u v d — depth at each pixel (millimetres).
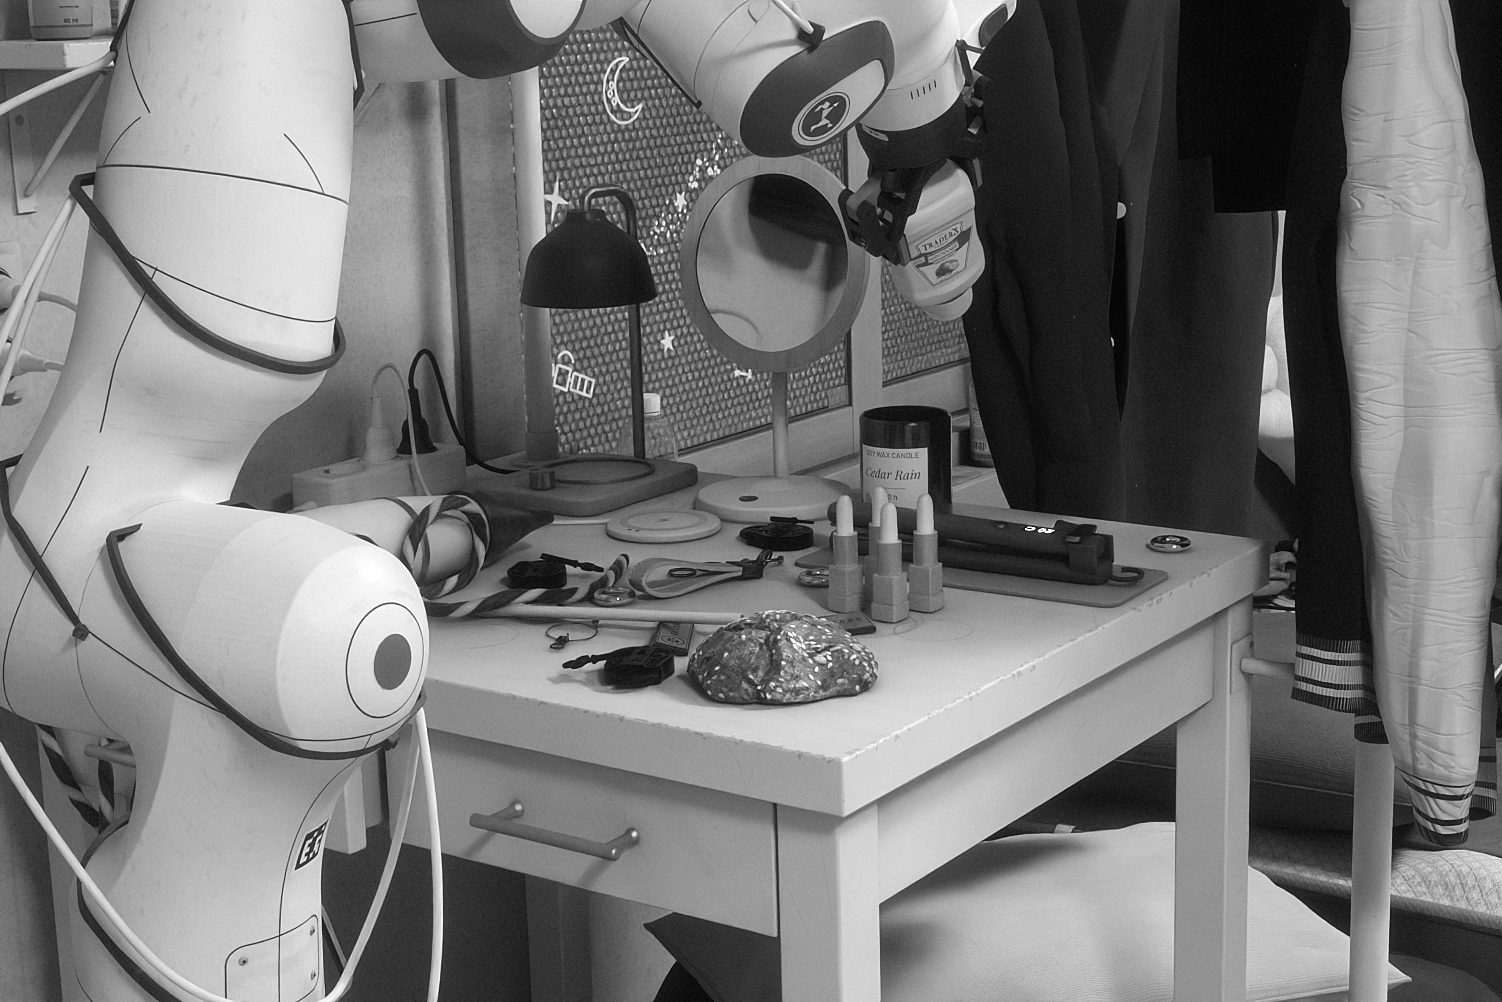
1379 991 2033
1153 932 2130
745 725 1441
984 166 1844
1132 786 2610
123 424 1024
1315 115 1705
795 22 1391
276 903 1044
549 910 2332
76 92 1856
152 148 1005
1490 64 1766
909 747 1435
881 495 1695
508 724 1524
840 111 1452
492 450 2279
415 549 1715
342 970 1101
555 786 1527
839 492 2003
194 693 977
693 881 1474
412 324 2192
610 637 1640
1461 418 1688
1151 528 1909
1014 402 1956
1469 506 1695
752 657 1490
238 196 1005
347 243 2113
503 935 2393
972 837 1564
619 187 2085
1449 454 1688
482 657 1601
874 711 1461
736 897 1456
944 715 1466
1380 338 1699
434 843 1029
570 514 2006
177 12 1011
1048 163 1835
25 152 1819
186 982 1019
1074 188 1882
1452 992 2219
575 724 1490
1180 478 2152
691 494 2080
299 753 978
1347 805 2484
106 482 1032
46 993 1925
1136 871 2224
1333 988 2131
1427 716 1731
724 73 1433
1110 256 2032
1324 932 2180
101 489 1031
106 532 1024
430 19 1062
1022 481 1987
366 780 1621
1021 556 1757
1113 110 2015
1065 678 1595
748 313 1995
